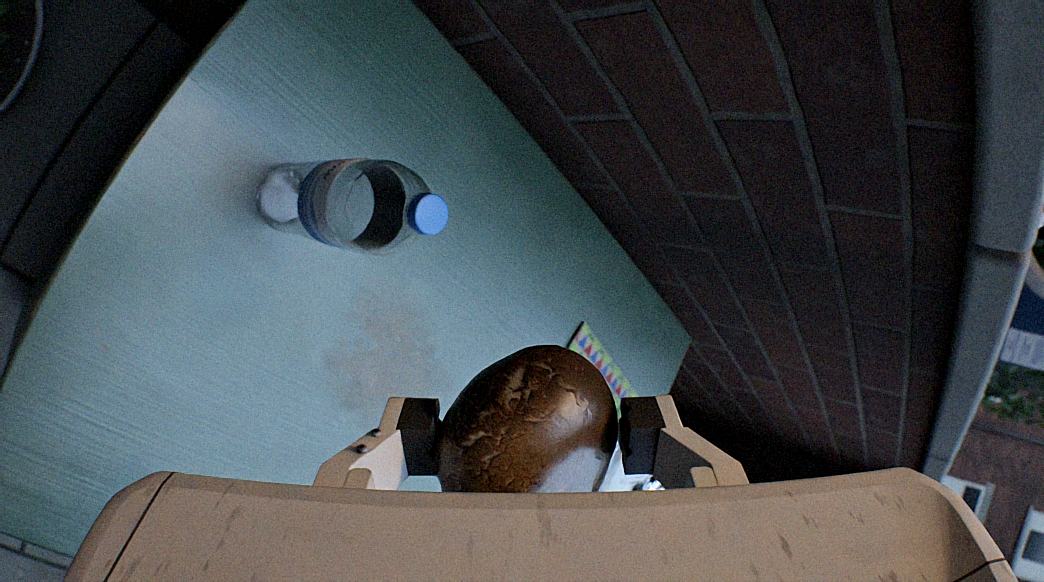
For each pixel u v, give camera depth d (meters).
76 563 0.088
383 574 0.094
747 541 0.097
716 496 0.109
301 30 0.344
